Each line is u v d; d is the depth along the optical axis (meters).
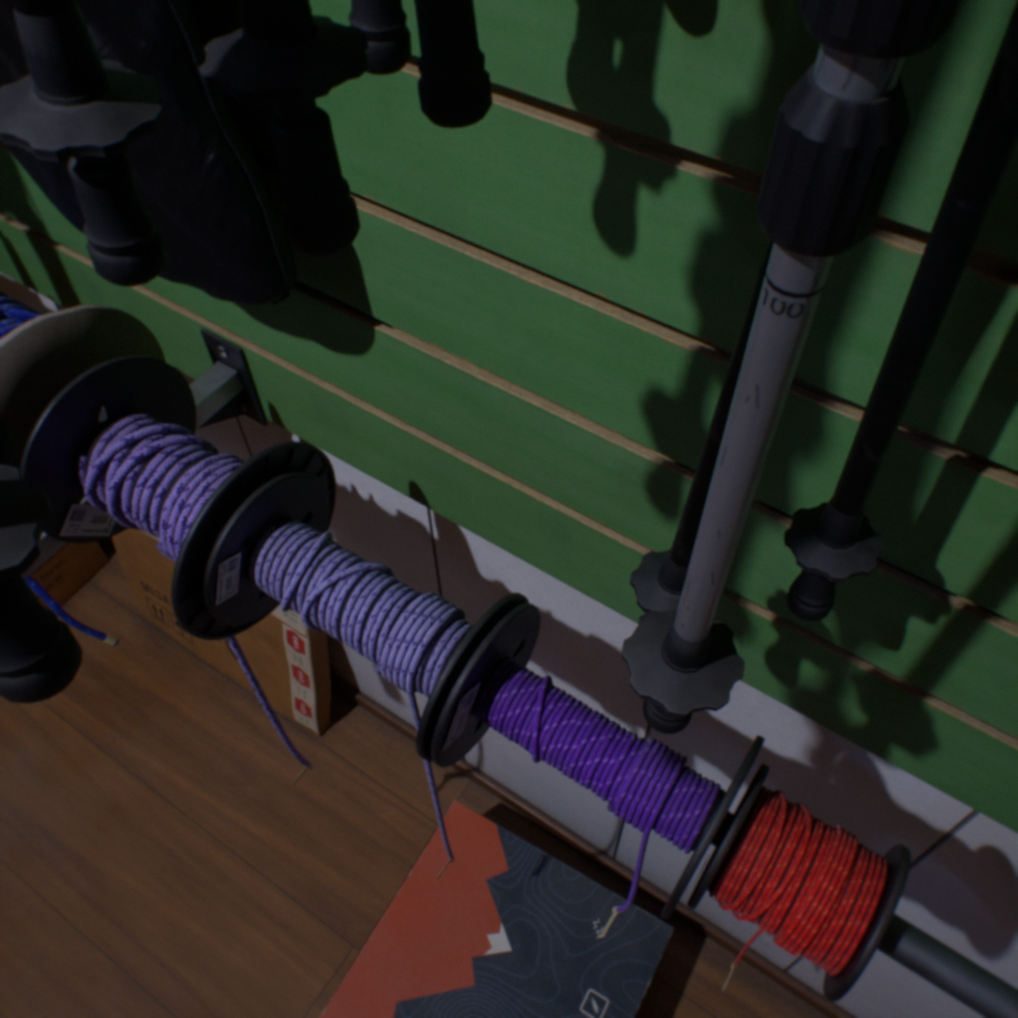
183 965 1.201
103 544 1.603
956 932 0.819
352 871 1.269
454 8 0.252
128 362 0.681
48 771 1.360
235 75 0.226
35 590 1.009
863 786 0.736
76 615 1.518
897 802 0.723
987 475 0.433
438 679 0.545
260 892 1.254
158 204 0.537
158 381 0.716
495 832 1.170
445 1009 1.051
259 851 1.287
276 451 0.625
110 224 0.268
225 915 1.237
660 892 1.219
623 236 0.459
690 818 0.531
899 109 0.177
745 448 0.259
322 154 0.252
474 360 0.604
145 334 0.752
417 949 1.089
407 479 0.777
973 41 0.312
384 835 1.298
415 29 0.444
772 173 0.193
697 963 1.195
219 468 0.655
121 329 0.728
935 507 0.465
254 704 1.419
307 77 0.225
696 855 0.490
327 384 0.751
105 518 0.734
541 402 0.600
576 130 0.432
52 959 1.208
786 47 0.349
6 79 0.521
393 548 0.948
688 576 0.324
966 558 0.476
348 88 0.498
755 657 0.658
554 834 1.289
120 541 1.374
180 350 0.861
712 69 0.372
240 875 1.268
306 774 1.352
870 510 0.492
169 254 0.574
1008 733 0.555
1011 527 0.446
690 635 0.347
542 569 0.750
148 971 1.197
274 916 1.236
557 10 0.394
